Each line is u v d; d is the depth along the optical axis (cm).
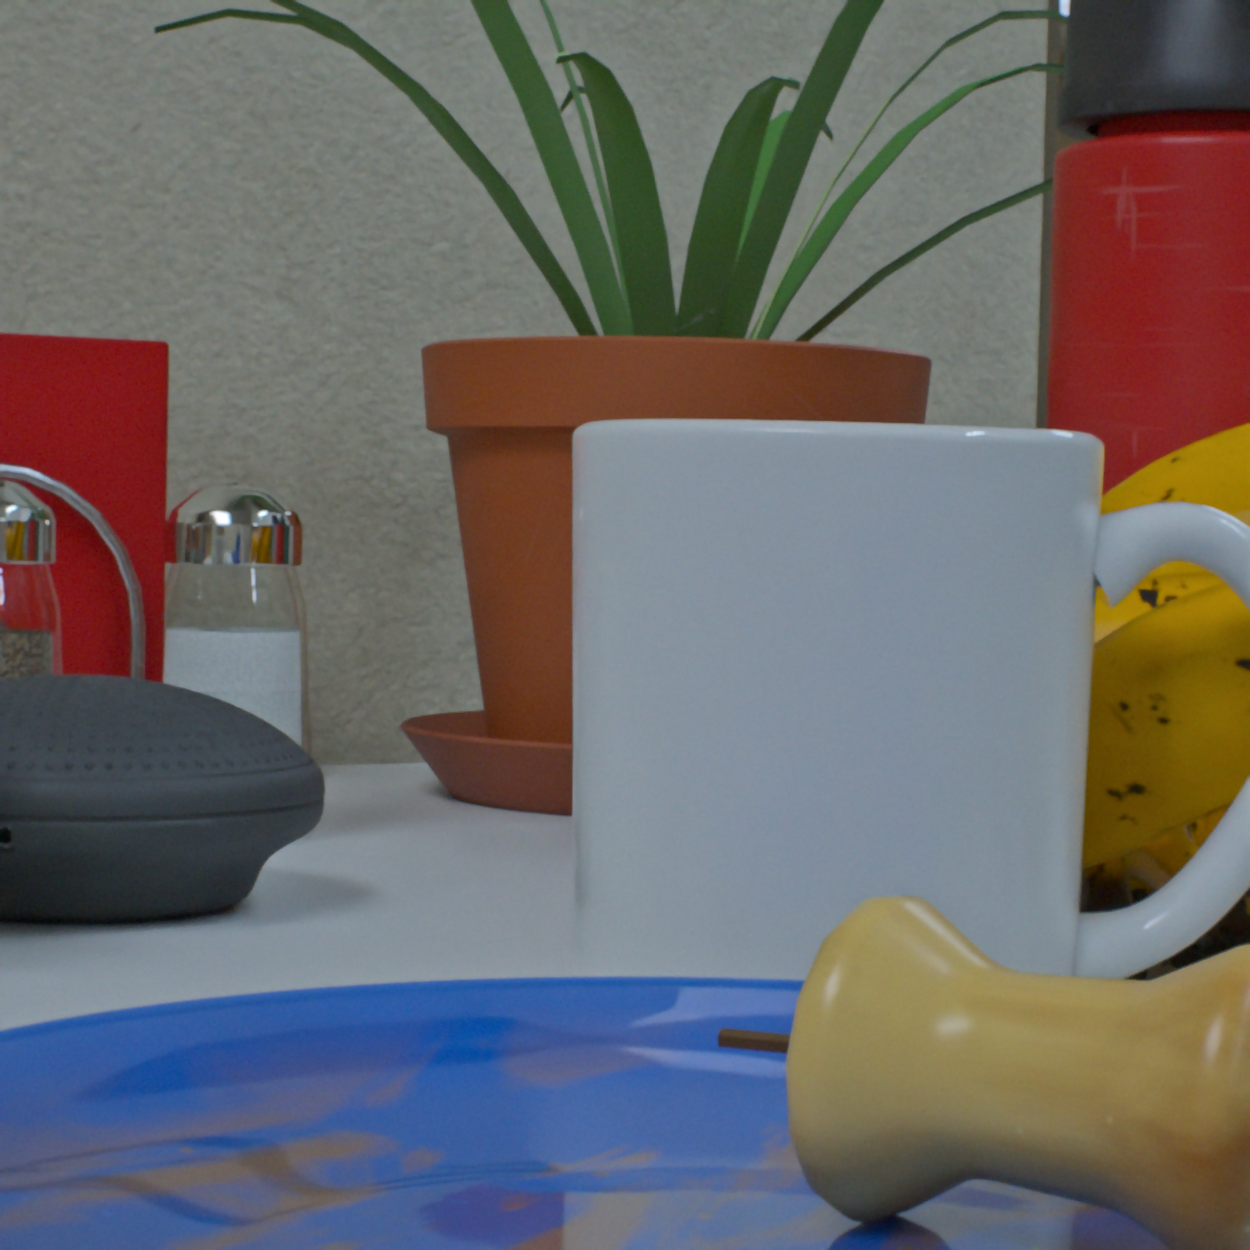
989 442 40.0
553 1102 35.5
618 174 75.6
